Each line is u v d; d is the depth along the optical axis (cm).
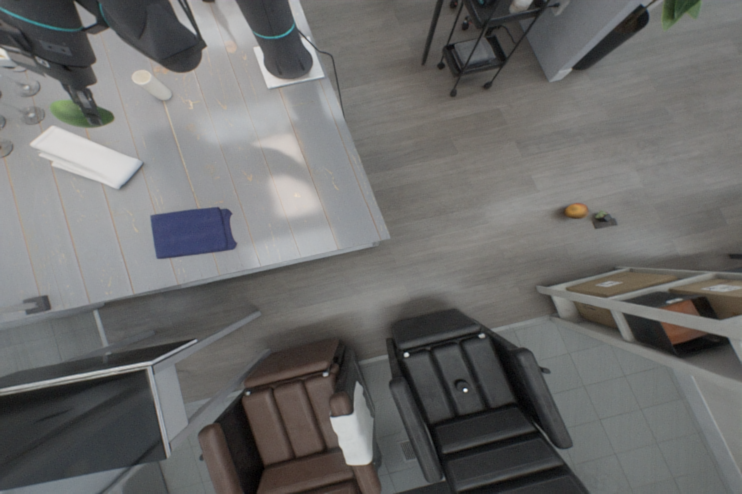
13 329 150.0
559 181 159.0
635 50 167.0
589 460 144.6
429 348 109.6
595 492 143.1
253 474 97.2
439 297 152.4
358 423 87.2
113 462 72.0
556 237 155.8
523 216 156.9
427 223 156.4
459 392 103.6
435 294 152.5
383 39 167.1
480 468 83.5
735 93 164.6
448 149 160.6
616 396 147.7
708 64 166.3
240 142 68.0
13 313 63.8
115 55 70.1
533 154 160.5
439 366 105.0
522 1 109.7
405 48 166.6
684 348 94.4
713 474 144.1
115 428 72.8
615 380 148.5
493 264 154.3
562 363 149.3
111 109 68.7
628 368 149.1
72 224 65.9
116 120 68.4
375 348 149.7
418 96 163.7
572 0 134.1
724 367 84.8
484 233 155.9
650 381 148.5
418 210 157.1
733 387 75.0
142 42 36.9
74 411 73.2
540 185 158.7
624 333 106.5
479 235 155.8
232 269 65.0
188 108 68.8
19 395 73.6
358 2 169.5
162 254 63.8
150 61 70.0
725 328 71.3
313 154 67.8
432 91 164.0
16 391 74.5
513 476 80.1
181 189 66.8
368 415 102.6
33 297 63.2
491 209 157.3
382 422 146.0
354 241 65.7
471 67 146.1
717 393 131.8
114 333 149.9
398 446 144.9
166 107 68.8
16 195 66.5
